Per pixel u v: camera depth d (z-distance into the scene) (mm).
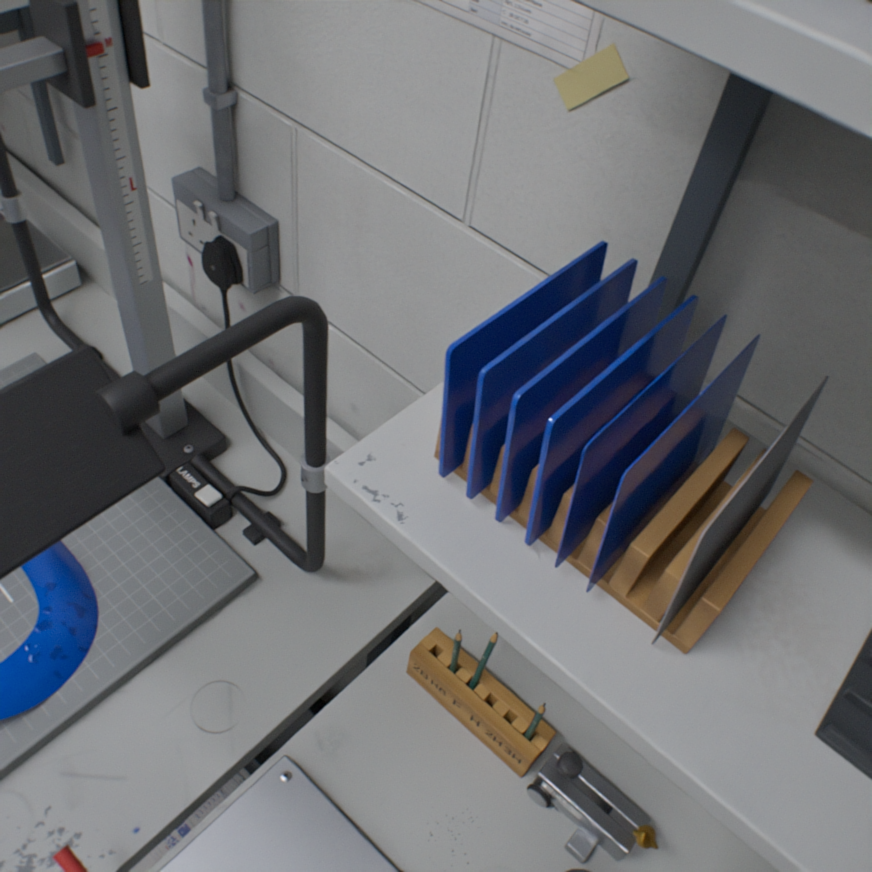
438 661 837
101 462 504
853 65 173
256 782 773
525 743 790
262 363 1028
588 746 851
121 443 513
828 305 487
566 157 565
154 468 524
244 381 1038
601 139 537
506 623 426
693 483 438
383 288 799
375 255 780
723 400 453
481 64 571
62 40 613
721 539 413
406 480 479
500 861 764
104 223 783
